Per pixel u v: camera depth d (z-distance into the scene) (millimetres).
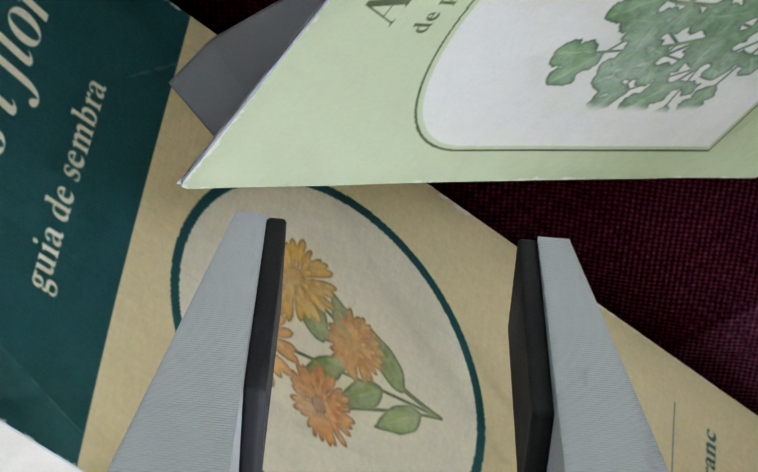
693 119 362
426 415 383
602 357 191
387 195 405
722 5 330
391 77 312
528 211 415
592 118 348
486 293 410
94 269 350
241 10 392
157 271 359
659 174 379
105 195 360
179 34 390
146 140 372
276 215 384
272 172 323
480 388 395
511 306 214
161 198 368
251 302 196
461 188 414
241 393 182
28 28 367
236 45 316
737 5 332
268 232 211
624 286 426
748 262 416
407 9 297
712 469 428
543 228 418
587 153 359
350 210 397
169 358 186
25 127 356
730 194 404
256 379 187
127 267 355
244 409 186
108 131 367
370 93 313
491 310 408
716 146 376
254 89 302
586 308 199
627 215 412
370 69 307
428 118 327
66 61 369
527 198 413
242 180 322
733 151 381
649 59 337
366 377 378
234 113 305
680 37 334
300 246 384
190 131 380
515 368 204
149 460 171
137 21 385
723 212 407
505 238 422
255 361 189
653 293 426
